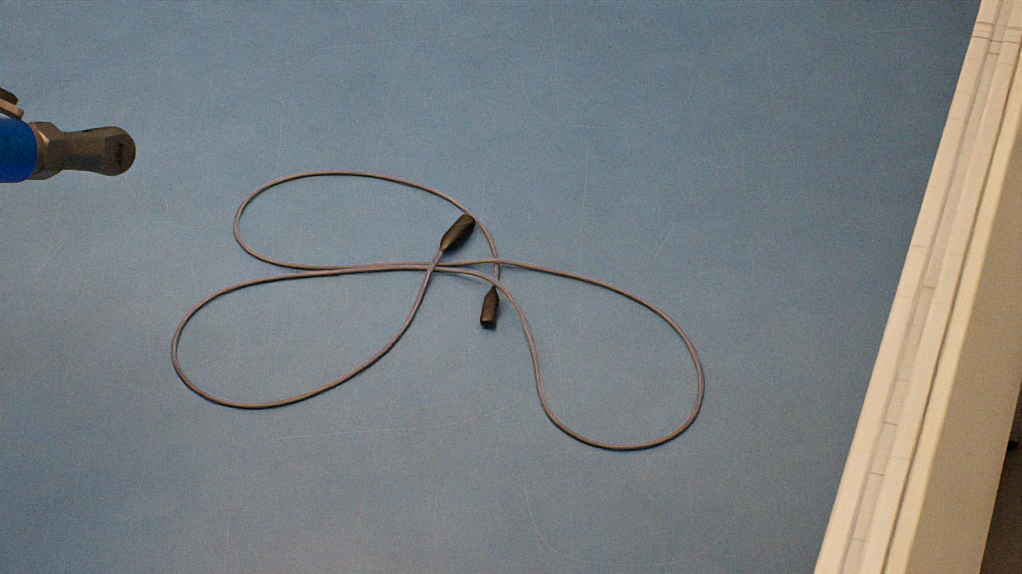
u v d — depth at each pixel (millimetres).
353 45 1935
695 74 1884
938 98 1845
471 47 1926
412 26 1954
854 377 1593
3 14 1992
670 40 1924
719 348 1621
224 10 1984
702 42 1919
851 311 1647
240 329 1656
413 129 1839
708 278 1681
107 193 1788
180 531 1501
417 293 1680
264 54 1929
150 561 1481
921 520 681
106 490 1533
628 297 1668
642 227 1730
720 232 1722
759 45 1913
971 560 1238
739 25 1937
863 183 1762
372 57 1920
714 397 1582
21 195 1790
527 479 1527
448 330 1647
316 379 1611
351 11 1976
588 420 1569
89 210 1772
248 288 1692
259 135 1840
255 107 1870
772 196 1754
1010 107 817
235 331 1655
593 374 1605
